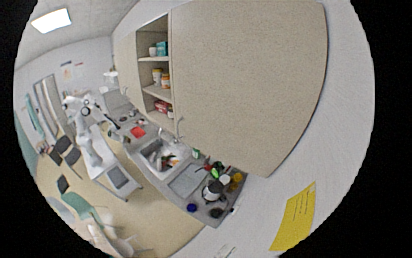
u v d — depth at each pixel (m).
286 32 0.158
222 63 0.300
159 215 0.762
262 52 0.218
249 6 0.187
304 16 0.103
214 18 0.260
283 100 0.216
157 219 0.688
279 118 0.234
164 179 0.752
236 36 0.245
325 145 0.073
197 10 0.280
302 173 0.107
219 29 0.266
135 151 1.017
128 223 0.462
